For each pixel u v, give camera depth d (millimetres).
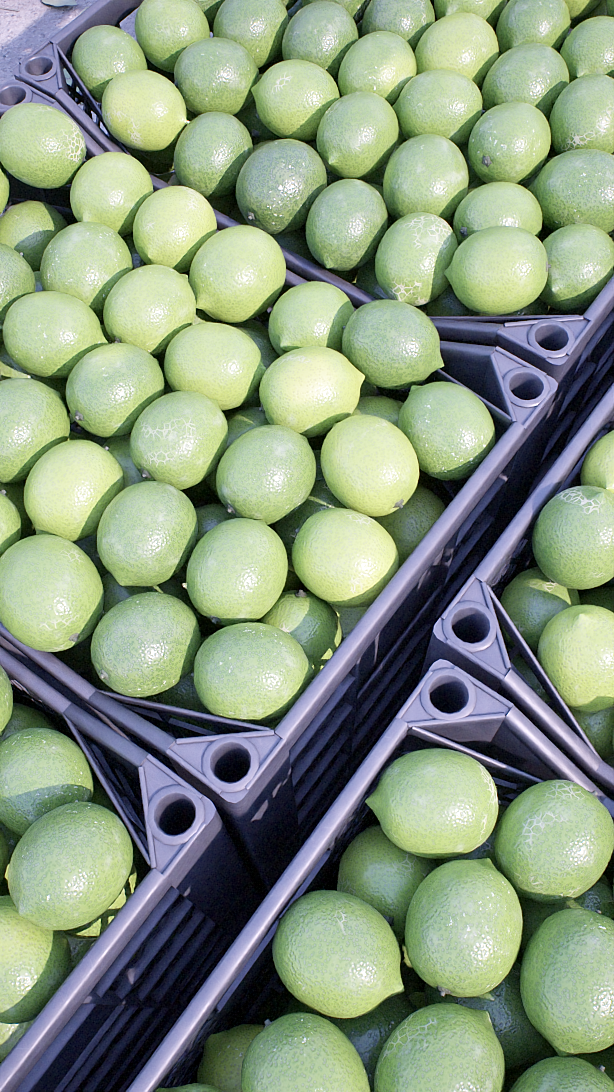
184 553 624
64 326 676
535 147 754
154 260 744
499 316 719
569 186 737
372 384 700
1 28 1732
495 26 911
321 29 809
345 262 748
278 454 628
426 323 676
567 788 546
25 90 804
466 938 498
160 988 759
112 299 692
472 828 535
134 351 669
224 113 792
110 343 742
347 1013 507
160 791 550
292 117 796
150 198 742
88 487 632
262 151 758
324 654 631
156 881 528
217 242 716
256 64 853
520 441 662
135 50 825
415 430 654
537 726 616
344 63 805
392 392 847
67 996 504
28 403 654
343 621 690
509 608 653
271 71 795
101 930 570
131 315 685
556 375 687
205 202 752
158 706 601
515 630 601
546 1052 574
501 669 580
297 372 653
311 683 577
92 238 716
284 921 524
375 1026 533
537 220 738
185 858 544
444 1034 484
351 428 635
